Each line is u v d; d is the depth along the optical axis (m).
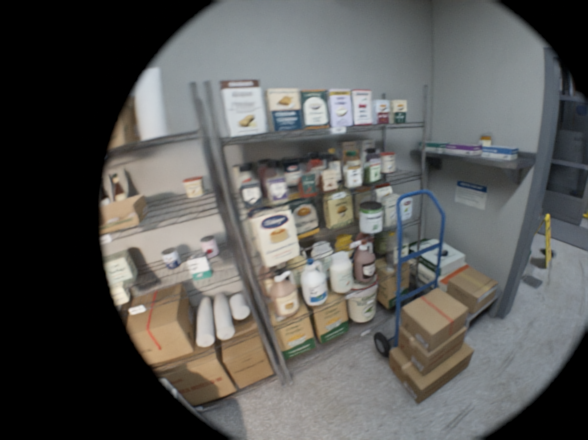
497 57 1.397
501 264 1.794
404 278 1.906
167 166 1.128
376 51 1.562
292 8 1.192
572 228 3.261
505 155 1.372
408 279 1.946
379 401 1.350
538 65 1.189
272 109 0.991
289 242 1.213
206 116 1.160
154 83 0.718
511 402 1.203
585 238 2.934
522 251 1.603
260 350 1.294
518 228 1.606
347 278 1.484
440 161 2.084
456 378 1.443
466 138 1.800
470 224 1.974
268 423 1.219
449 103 1.842
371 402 1.348
